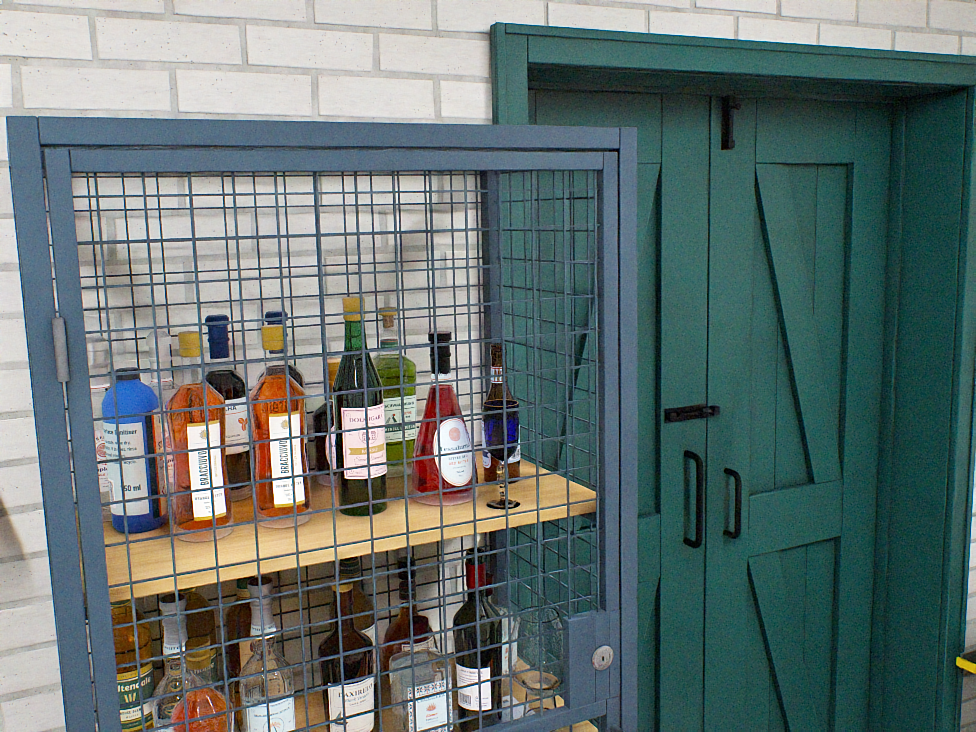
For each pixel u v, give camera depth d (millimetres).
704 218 2235
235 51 1530
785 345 2418
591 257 2138
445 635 1320
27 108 1413
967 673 2574
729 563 2409
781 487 2484
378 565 1758
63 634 1091
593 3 1809
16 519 1476
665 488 2288
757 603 2481
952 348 2373
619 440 1405
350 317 1375
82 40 1431
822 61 2039
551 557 2169
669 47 1864
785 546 2488
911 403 2498
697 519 2276
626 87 2053
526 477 1348
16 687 1508
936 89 2282
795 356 2420
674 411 2267
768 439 2443
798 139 2331
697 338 2272
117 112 1469
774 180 2316
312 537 1316
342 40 1603
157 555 1261
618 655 1451
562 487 1523
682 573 2345
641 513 2293
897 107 2439
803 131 2334
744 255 2302
